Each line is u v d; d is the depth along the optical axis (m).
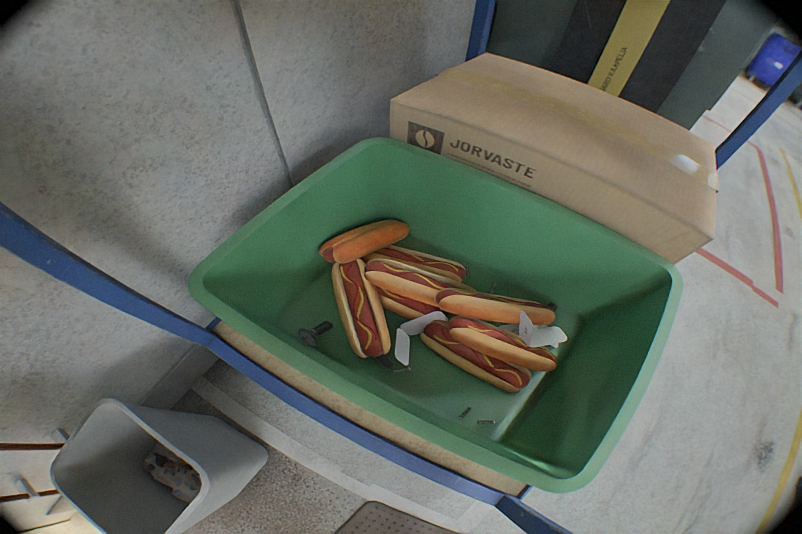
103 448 0.356
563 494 0.519
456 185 0.394
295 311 0.456
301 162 0.506
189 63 0.245
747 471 0.489
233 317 0.280
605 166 0.329
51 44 0.132
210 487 0.295
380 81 0.506
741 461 0.508
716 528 0.419
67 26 0.131
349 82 0.452
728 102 1.507
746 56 0.351
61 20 0.123
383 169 0.433
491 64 0.450
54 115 0.177
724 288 0.765
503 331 0.399
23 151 0.172
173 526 0.258
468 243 0.472
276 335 0.291
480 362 0.395
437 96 0.384
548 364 0.380
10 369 0.244
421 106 0.371
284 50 0.319
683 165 0.343
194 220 0.402
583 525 0.476
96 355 0.365
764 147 1.239
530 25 0.568
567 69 0.591
